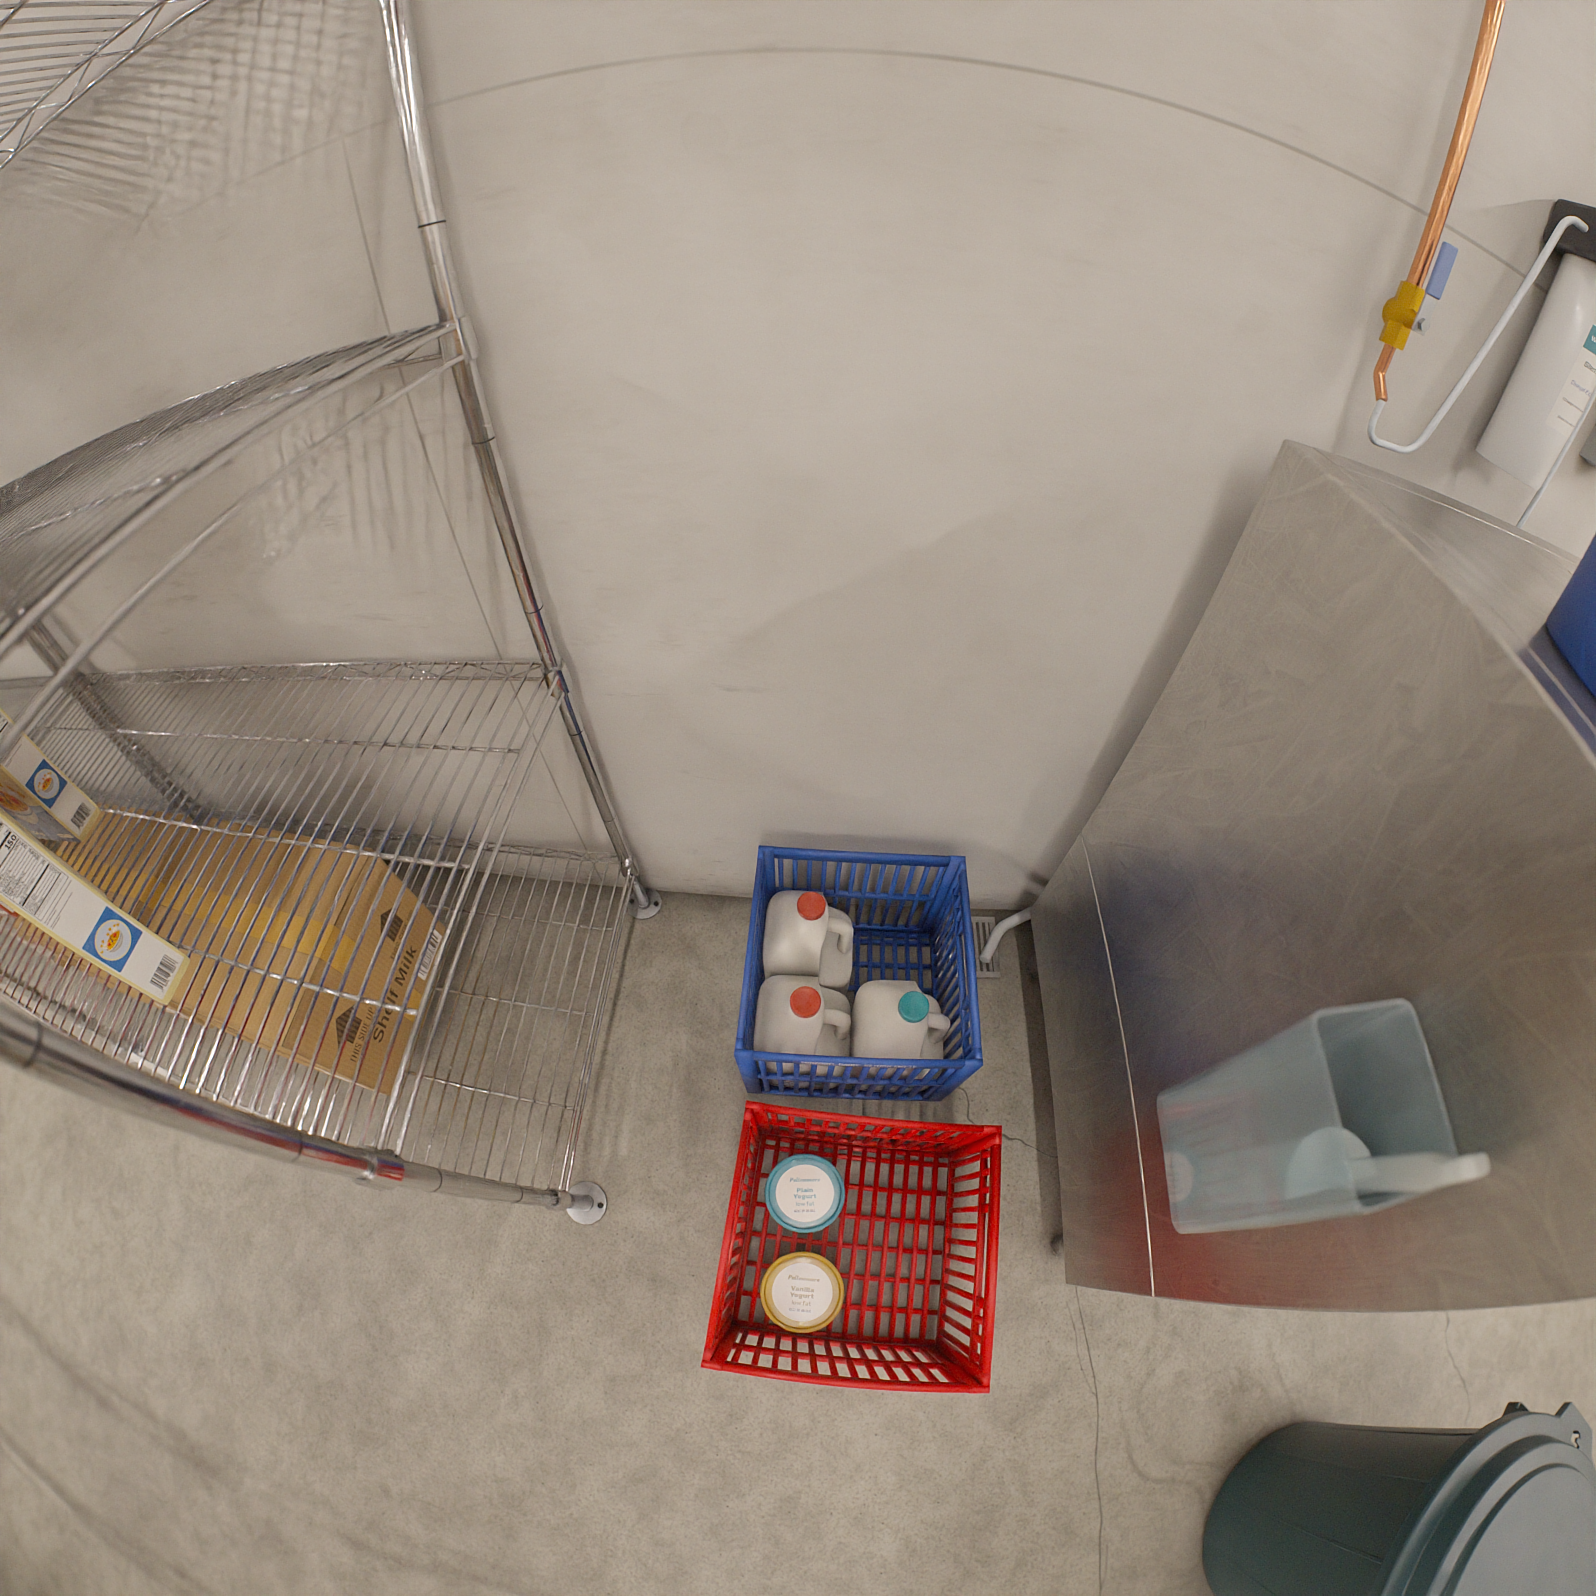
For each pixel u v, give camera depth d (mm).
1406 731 298
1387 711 315
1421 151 219
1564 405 270
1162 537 566
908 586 649
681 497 582
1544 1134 156
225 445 235
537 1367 656
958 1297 750
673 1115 940
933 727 815
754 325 449
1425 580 274
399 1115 894
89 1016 387
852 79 290
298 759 624
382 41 231
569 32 254
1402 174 241
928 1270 771
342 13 203
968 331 439
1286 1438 482
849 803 956
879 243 389
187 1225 677
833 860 969
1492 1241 162
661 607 690
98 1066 164
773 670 756
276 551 620
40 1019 370
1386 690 316
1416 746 289
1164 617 643
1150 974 619
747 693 789
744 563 640
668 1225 823
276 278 371
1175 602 625
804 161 342
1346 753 356
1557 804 184
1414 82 178
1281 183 286
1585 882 163
